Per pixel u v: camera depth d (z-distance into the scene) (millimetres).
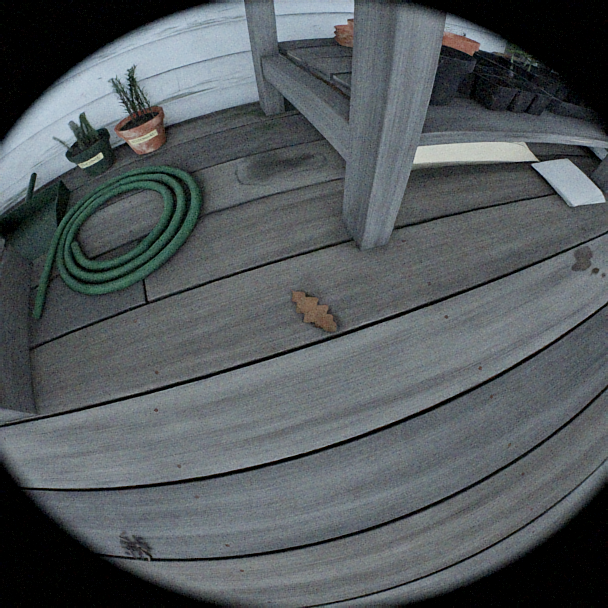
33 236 521
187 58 482
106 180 578
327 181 538
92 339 417
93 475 323
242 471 346
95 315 434
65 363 399
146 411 372
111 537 274
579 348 387
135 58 419
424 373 388
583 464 299
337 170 545
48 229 524
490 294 432
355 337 412
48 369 394
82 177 598
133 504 308
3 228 524
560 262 456
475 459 333
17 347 375
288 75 395
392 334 412
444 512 302
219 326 423
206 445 354
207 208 514
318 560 278
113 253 484
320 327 414
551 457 317
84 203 532
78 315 435
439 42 148
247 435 361
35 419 367
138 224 508
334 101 341
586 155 640
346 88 341
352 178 371
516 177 550
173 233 478
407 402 373
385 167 300
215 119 654
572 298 425
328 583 256
